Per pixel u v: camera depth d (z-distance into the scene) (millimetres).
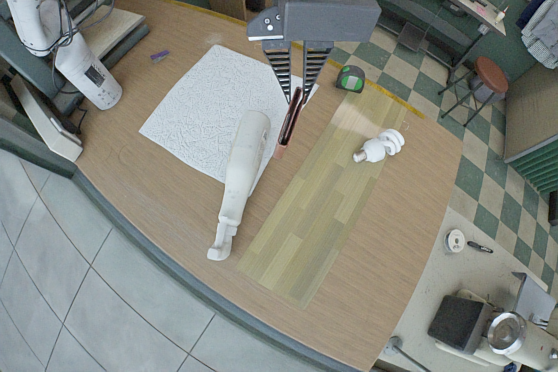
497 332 320
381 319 413
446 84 1790
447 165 527
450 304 506
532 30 847
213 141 505
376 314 416
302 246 450
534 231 1423
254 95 547
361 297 426
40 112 405
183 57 578
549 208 1494
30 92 434
